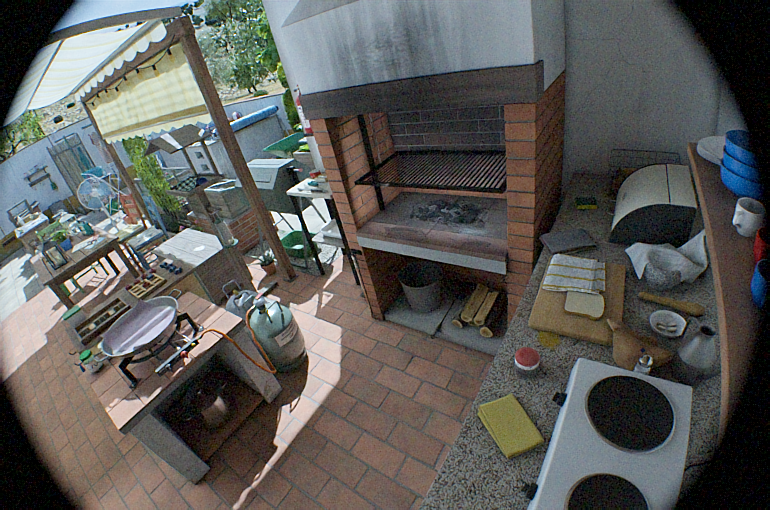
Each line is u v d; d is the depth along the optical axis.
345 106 1.533
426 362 2.081
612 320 0.890
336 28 1.341
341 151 1.807
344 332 2.452
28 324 3.673
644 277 1.048
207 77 2.208
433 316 2.300
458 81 1.190
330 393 2.049
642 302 0.971
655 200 1.087
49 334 3.354
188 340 1.745
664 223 1.072
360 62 1.377
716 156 0.707
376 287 2.299
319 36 1.407
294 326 2.171
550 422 0.763
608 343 0.879
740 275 0.447
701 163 0.741
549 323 0.974
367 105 1.465
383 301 2.401
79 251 3.089
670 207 1.034
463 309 2.153
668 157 1.436
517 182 1.301
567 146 1.689
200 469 1.724
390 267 2.400
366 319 2.513
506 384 0.874
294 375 2.225
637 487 0.538
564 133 1.662
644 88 1.344
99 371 1.682
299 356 2.256
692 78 1.199
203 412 1.788
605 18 1.278
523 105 1.126
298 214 2.763
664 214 1.057
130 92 2.892
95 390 1.565
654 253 1.003
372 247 2.001
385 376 2.063
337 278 3.019
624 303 0.987
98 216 6.979
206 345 1.682
